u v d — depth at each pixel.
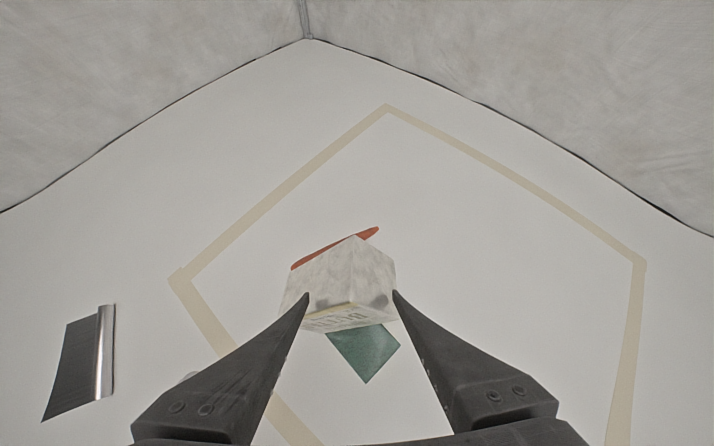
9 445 0.215
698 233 0.354
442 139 0.469
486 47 0.430
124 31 0.385
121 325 0.285
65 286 0.309
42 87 0.345
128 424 0.225
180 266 0.332
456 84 0.548
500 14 0.365
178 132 0.493
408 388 0.256
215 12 0.496
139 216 0.378
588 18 0.285
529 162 0.440
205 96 0.567
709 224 0.342
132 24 0.388
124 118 0.485
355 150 0.451
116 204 0.392
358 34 0.623
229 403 0.056
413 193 0.398
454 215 0.375
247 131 0.485
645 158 0.351
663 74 0.272
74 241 0.352
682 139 0.298
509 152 0.453
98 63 0.382
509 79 0.455
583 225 0.365
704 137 0.283
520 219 0.371
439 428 0.233
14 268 0.323
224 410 0.053
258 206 0.385
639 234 0.354
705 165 0.302
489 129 0.490
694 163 0.308
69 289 0.307
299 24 0.698
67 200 0.400
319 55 0.669
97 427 0.222
